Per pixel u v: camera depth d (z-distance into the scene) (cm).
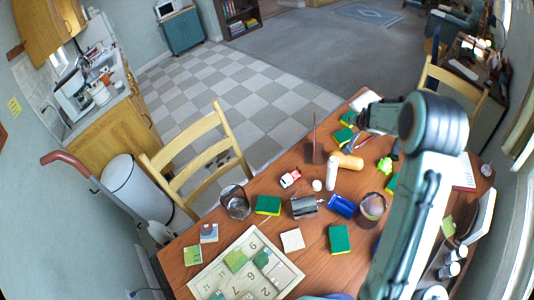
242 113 223.1
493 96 81.3
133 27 312.5
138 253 126.8
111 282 76.8
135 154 144.6
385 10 395.2
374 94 95.3
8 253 22.2
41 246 44.0
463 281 45.0
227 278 55.9
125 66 235.5
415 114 16.3
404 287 15.9
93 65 196.6
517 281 15.7
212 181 100.2
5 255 19.8
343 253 55.5
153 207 135.8
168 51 384.5
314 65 262.7
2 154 37.5
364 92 99.2
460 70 99.5
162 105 267.9
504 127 74.7
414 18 357.1
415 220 15.6
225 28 351.4
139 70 363.2
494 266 31.0
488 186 52.9
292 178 71.9
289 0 460.6
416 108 16.3
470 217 44.2
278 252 58.4
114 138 127.1
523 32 47.5
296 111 210.6
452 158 14.9
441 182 15.3
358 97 96.2
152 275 122.0
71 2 142.6
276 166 80.2
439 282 40.5
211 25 356.3
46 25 77.0
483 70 97.6
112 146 128.4
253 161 179.7
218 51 347.7
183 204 90.3
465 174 58.9
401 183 19.4
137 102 164.5
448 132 14.5
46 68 104.5
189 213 94.1
